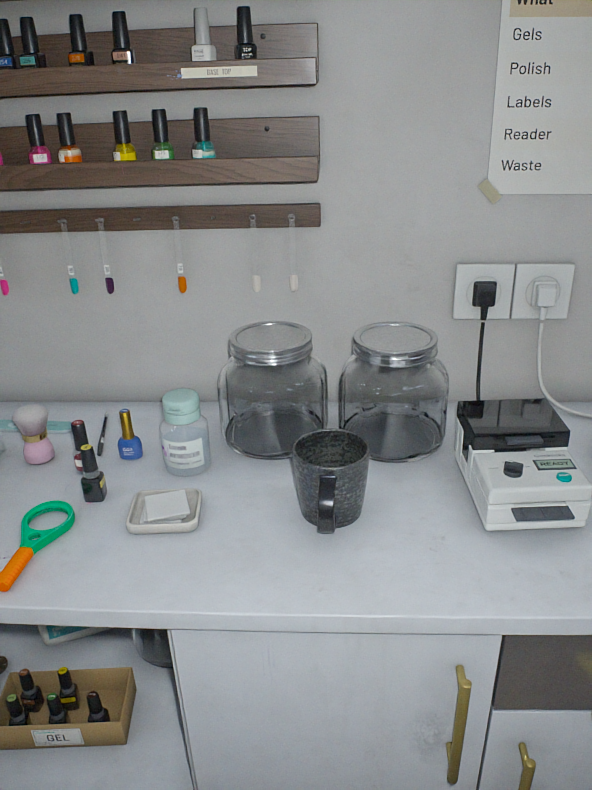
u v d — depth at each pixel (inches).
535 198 36.59
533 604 26.49
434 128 35.26
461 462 34.33
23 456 37.56
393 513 32.08
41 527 31.75
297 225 37.45
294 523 31.60
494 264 38.09
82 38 32.04
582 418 39.74
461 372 41.51
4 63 32.41
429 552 29.49
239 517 32.12
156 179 33.35
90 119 35.91
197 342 41.51
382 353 34.04
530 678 28.05
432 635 27.18
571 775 30.88
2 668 42.36
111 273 39.78
